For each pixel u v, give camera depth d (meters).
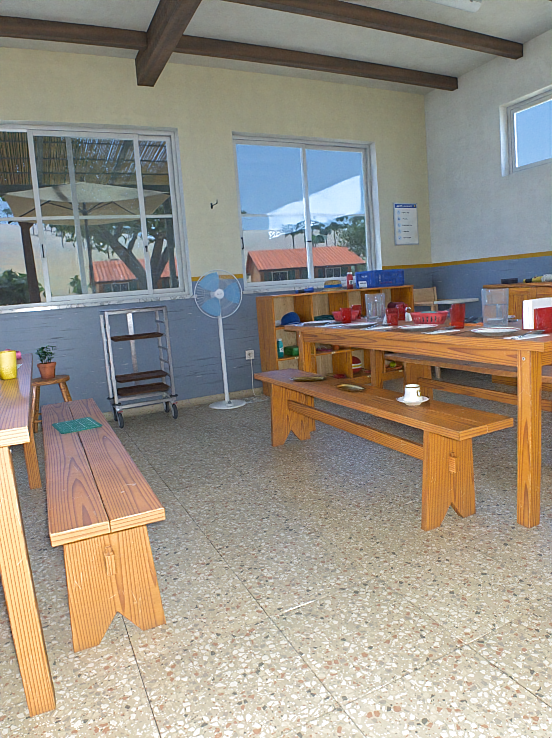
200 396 4.652
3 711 1.199
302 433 3.310
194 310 4.551
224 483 2.658
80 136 4.095
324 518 2.165
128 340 4.323
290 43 4.068
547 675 1.192
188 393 4.599
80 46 3.816
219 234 4.585
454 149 5.160
